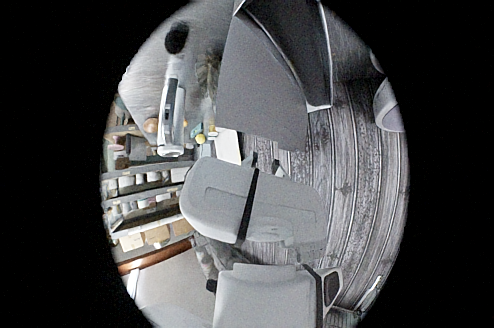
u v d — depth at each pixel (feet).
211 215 0.207
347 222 0.727
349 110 0.593
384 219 0.379
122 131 1.142
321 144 0.892
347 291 0.592
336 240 0.817
